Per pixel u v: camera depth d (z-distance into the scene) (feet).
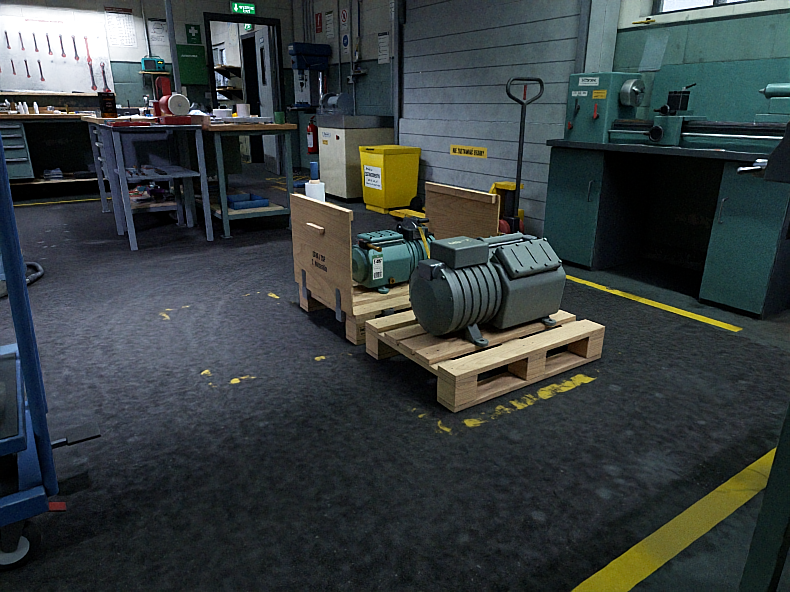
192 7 22.661
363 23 20.381
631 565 4.171
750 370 7.271
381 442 5.680
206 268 11.691
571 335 7.159
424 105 17.743
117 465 5.299
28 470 4.229
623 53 12.148
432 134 17.405
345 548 4.319
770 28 9.773
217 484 5.040
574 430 5.906
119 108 16.304
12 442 3.755
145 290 10.290
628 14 11.891
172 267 11.751
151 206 15.291
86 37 20.905
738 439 5.759
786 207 8.370
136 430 5.870
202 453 5.488
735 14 10.190
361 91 21.351
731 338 8.274
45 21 20.094
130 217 12.867
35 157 21.107
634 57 11.956
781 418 6.152
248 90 31.564
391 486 5.025
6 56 19.756
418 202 18.052
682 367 7.346
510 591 3.943
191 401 6.448
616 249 11.896
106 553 4.260
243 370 7.207
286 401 6.458
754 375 7.136
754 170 2.943
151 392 6.646
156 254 12.765
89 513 4.676
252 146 32.580
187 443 5.648
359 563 4.178
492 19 14.680
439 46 16.626
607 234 11.564
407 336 7.105
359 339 7.970
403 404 6.405
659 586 3.990
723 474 5.210
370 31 20.099
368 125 18.959
